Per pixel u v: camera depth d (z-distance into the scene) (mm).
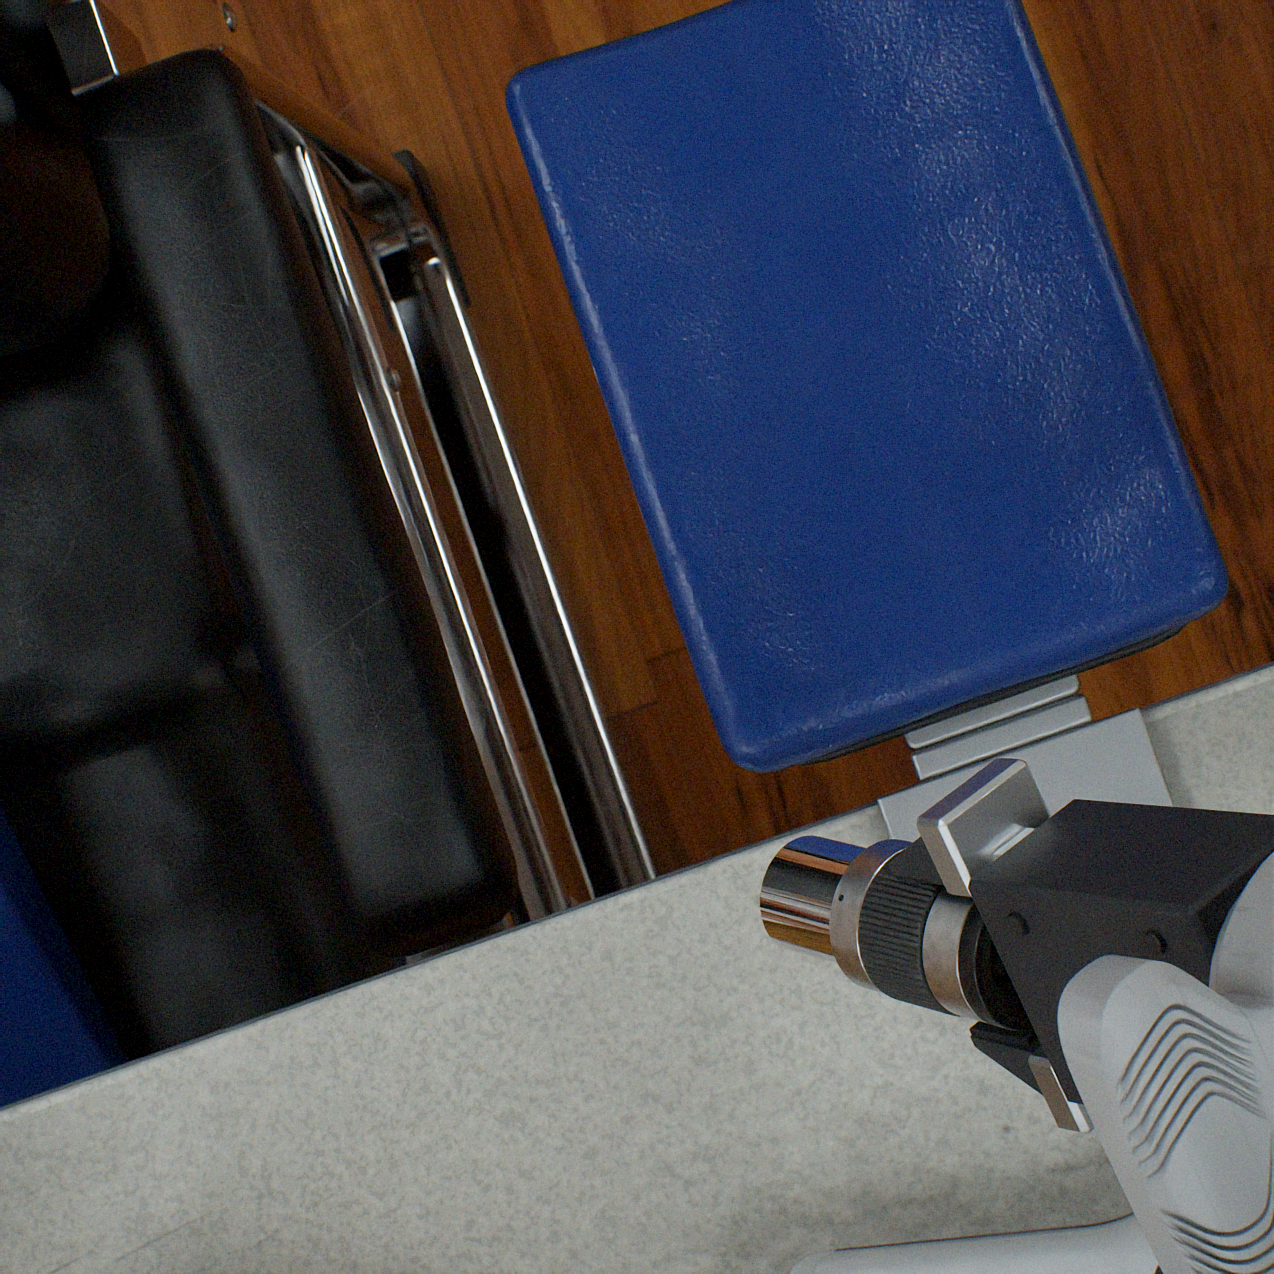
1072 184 1010
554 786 1783
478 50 1835
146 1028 1296
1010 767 787
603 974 1057
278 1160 1063
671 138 1031
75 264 1257
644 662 1805
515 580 1791
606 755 1780
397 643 1122
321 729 1121
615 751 1784
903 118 1024
